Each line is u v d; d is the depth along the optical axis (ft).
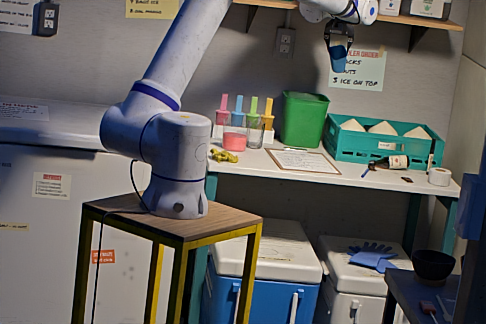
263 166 14.769
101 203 12.410
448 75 16.327
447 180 14.950
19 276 14.785
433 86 16.370
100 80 16.103
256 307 14.976
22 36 15.840
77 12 15.773
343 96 16.355
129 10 15.798
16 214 14.515
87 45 15.931
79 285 12.621
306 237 15.965
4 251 14.665
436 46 16.180
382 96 16.383
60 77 16.058
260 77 16.207
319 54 16.140
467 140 15.565
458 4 15.995
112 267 14.812
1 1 15.661
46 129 14.247
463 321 8.357
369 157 15.519
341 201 16.866
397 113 16.475
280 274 14.842
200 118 12.171
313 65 16.187
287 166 14.847
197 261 15.015
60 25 15.819
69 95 16.149
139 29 15.897
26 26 15.793
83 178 14.410
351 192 16.829
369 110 16.441
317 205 16.867
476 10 15.549
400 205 16.931
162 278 14.896
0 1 15.660
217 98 16.274
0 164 14.294
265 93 16.286
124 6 15.780
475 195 8.052
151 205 12.260
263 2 14.946
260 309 14.989
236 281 14.834
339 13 13.656
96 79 16.095
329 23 14.911
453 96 16.432
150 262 13.529
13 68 15.979
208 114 16.343
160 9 15.817
